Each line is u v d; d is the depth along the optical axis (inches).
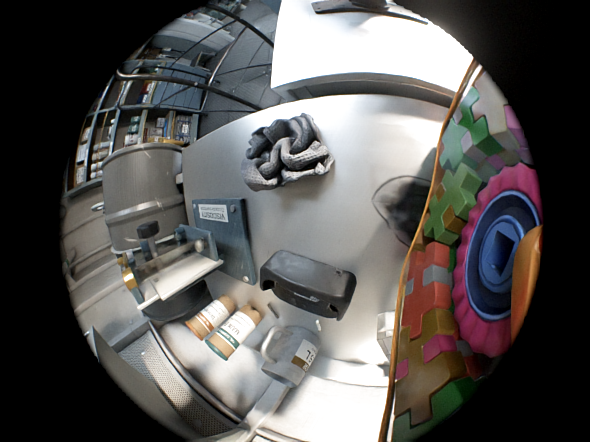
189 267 7.15
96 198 17.16
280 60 4.33
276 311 11.02
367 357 8.97
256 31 10.12
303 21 2.48
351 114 5.13
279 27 3.06
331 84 4.88
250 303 12.28
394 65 2.68
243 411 5.76
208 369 10.00
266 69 34.26
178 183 14.06
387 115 4.51
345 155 5.88
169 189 13.25
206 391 6.50
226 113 46.68
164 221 12.87
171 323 14.84
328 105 5.35
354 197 6.29
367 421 3.99
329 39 3.00
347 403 7.07
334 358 10.57
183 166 11.11
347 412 5.89
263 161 6.57
